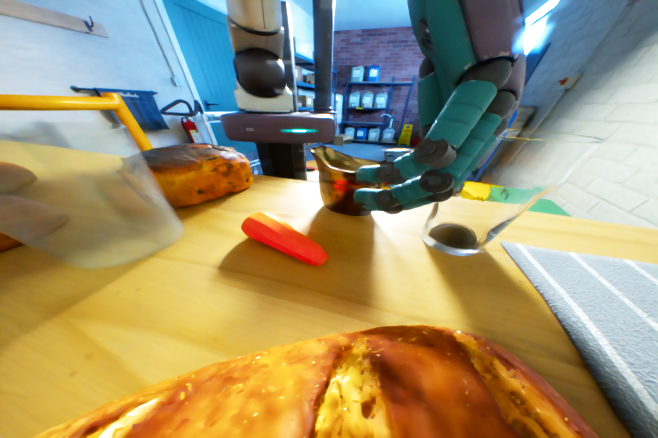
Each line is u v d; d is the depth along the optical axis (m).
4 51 1.100
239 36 0.377
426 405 0.061
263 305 0.157
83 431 0.061
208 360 0.122
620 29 1.132
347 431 0.055
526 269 0.195
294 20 3.184
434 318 0.151
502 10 0.064
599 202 0.967
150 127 1.748
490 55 0.065
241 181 0.339
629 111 0.953
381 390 0.065
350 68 4.545
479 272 0.195
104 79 1.473
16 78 1.155
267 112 0.486
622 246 0.240
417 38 0.109
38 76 1.218
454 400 0.063
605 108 1.078
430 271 0.194
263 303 0.158
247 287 0.171
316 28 0.485
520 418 0.063
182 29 1.842
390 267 0.197
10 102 0.869
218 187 0.310
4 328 0.136
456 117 0.073
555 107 1.471
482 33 0.065
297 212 0.291
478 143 0.087
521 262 0.203
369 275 0.187
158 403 0.069
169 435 0.057
